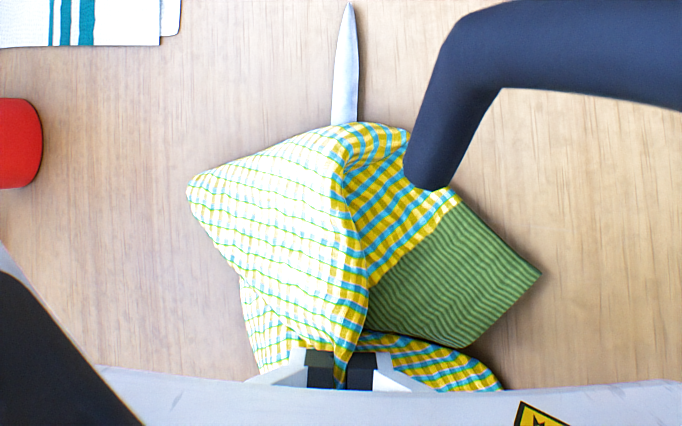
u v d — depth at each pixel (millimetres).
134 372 110
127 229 239
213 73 235
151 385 105
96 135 257
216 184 201
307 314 164
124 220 241
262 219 185
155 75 248
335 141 179
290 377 135
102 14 266
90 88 265
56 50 282
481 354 171
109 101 258
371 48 209
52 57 282
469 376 165
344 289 162
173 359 217
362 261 168
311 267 169
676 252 156
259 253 182
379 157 189
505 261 169
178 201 230
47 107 277
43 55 286
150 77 249
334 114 205
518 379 165
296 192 178
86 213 252
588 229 168
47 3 287
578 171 173
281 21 226
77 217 254
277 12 228
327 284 164
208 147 229
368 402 110
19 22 297
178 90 241
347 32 210
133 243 236
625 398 113
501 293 166
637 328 155
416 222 183
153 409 96
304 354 153
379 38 209
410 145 55
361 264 167
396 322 167
